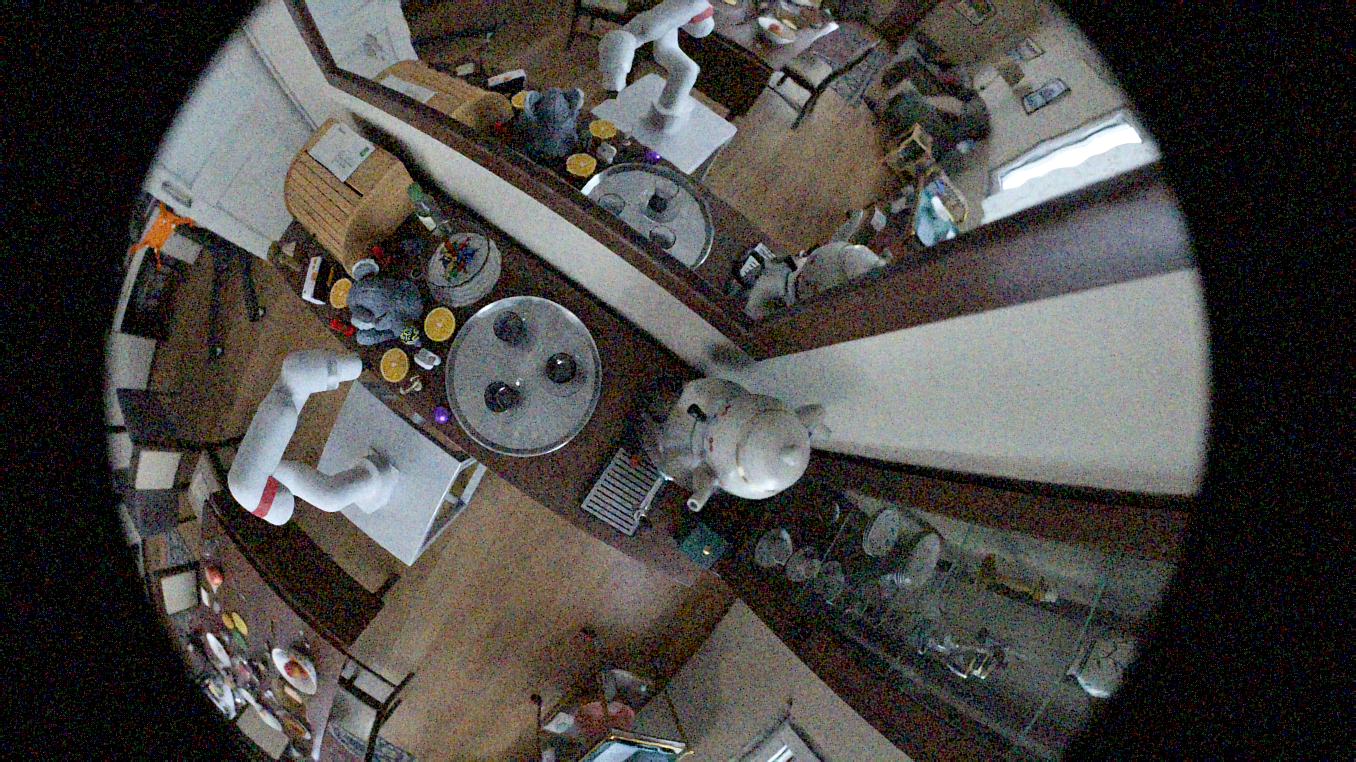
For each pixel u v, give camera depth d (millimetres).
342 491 551
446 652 1367
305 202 503
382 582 1317
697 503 354
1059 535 213
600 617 1594
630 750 894
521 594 1508
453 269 673
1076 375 157
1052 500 247
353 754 954
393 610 1314
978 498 369
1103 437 154
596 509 775
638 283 619
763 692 1110
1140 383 91
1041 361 185
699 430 475
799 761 714
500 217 704
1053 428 216
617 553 1636
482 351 742
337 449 738
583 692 1305
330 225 530
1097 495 192
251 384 1137
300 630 590
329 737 918
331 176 495
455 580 1429
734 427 391
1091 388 147
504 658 1449
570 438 763
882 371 387
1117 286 83
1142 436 101
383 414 786
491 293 755
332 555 1243
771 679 1137
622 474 794
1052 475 256
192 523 809
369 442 769
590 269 693
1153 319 60
